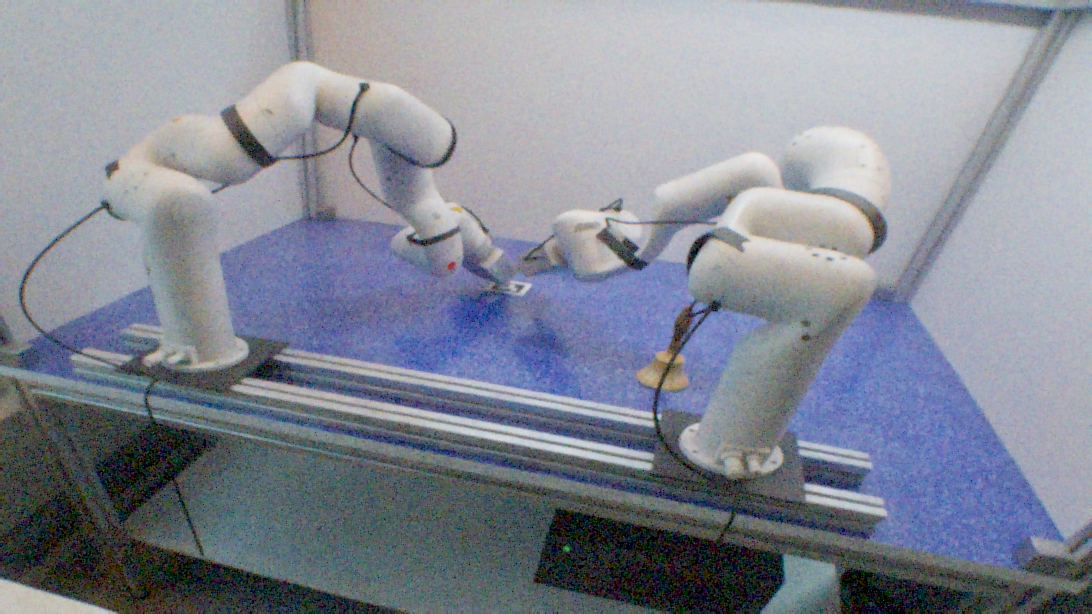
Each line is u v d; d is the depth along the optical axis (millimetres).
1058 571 696
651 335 1203
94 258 1131
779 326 651
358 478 1599
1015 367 972
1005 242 1098
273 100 760
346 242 1581
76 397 1005
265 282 1326
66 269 1081
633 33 1270
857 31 1159
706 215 916
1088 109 940
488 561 1383
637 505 809
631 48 1291
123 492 1599
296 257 1468
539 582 1330
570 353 1116
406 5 1345
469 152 1544
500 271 1268
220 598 1520
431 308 1249
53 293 1072
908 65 1173
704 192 887
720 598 1210
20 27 855
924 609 1368
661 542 1207
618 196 1522
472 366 1054
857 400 1038
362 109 790
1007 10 1069
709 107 1330
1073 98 987
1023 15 1067
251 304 1224
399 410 859
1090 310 829
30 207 975
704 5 1201
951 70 1158
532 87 1399
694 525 827
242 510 1474
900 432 959
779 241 630
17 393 1037
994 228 1150
